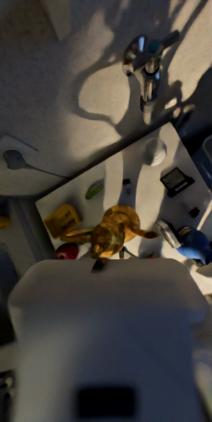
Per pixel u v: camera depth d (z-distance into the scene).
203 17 0.220
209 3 0.205
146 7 0.176
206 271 0.216
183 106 0.452
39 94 0.216
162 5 0.182
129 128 0.428
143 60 0.177
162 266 0.159
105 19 0.169
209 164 0.721
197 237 0.306
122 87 0.274
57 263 0.167
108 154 0.534
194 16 0.212
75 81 0.222
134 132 0.466
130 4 0.167
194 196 0.399
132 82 0.274
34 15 0.142
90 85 0.240
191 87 0.376
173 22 0.207
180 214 0.409
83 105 0.272
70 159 0.440
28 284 0.131
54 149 0.358
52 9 0.085
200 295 0.121
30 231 0.503
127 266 0.160
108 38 0.189
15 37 0.150
